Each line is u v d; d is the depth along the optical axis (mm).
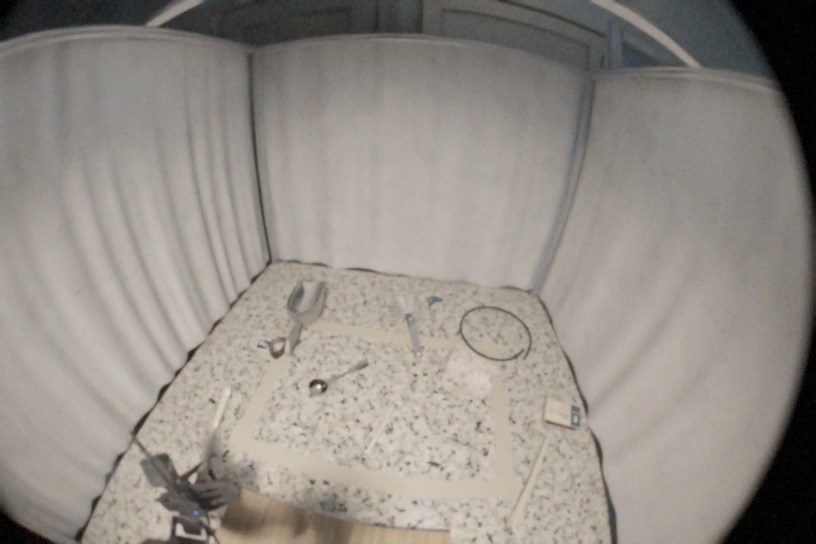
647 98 309
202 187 634
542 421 489
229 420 487
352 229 975
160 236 498
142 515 230
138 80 321
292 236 1041
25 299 166
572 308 673
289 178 901
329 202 919
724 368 128
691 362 216
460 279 1009
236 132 724
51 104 152
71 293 273
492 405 550
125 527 184
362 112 752
